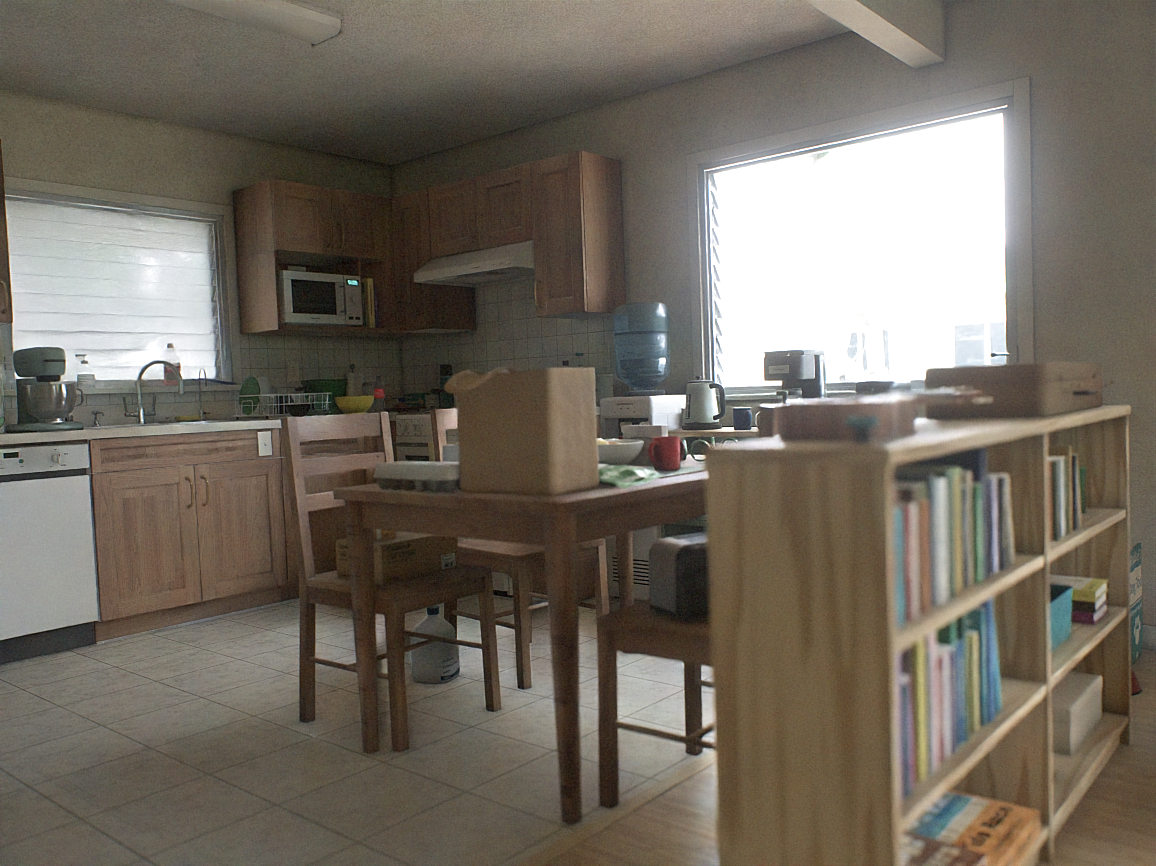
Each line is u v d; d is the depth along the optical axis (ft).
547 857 6.636
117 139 15.117
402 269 17.621
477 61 13.508
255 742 9.156
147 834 7.269
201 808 7.701
